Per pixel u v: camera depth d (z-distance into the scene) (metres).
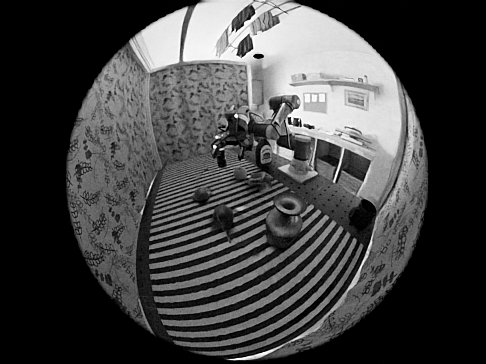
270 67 2.135
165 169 0.784
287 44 0.929
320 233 0.292
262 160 0.681
